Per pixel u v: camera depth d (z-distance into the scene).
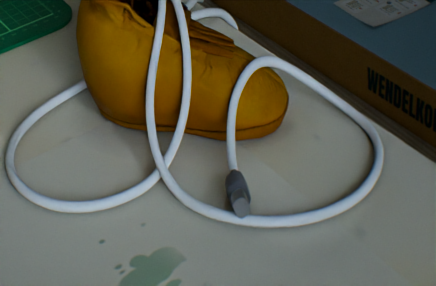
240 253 0.538
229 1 2.506
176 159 0.614
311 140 0.621
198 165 0.608
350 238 0.542
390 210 0.559
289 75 0.687
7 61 0.732
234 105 0.602
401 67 2.102
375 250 0.532
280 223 0.550
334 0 2.378
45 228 0.568
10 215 0.580
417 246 0.532
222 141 0.627
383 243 0.536
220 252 0.540
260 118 0.613
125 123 0.640
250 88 0.617
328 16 2.313
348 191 0.576
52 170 0.614
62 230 0.565
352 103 2.131
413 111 2.007
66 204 0.575
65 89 0.693
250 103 0.613
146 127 0.636
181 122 0.606
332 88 2.187
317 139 0.621
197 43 0.632
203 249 0.543
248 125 0.613
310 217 0.551
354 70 2.140
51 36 0.759
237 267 0.529
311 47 2.254
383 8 2.323
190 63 0.615
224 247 0.543
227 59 0.627
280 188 0.583
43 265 0.542
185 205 0.573
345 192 0.575
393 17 2.283
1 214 0.582
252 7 2.423
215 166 0.605
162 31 0.619
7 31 0.764
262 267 0.528
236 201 0.545
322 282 0.515
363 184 0.570
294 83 0.678
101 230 0.563
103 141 0.637
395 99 2.046
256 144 0.621
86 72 0.639
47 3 0.799
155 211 0.573
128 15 0.621
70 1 0.807
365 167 0.594
